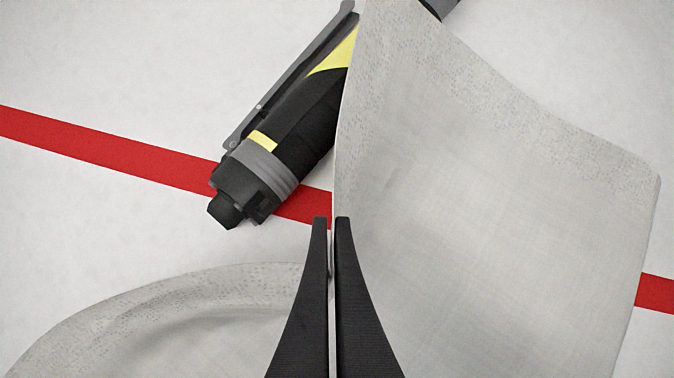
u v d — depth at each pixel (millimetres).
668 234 201
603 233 185
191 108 218
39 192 205
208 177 207
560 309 180
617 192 189
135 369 173
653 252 198
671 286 193
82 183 206
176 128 215
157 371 176
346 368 87
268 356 184
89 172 208
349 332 94
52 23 234
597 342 172
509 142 207
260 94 220
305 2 237
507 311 185
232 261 197
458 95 197
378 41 149
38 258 195
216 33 231
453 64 190
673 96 224
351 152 139
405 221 197
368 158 152
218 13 234
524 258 191
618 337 172
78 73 224
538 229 195
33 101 219
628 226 184
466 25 233
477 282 191
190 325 171
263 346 185
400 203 193
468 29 233
